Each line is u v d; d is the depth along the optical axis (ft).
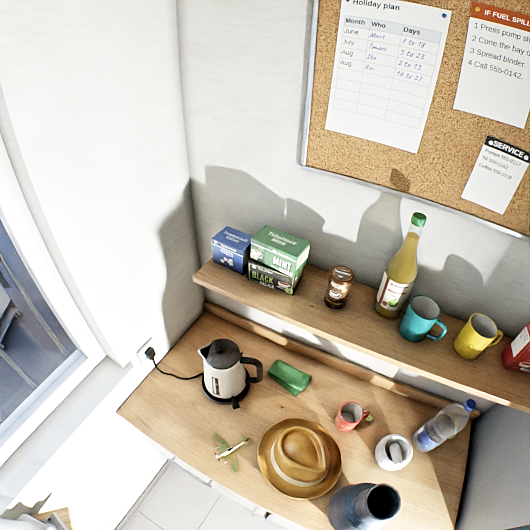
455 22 1.271
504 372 1.985
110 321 2.740
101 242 2.363
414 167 1.948
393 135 1.891
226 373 3.013
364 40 1.603
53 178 1.774
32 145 1.548
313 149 2.262
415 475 2.616
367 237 2.517
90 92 1.764
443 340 2.276
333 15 1.592
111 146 2.118
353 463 2.790
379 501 2.244
